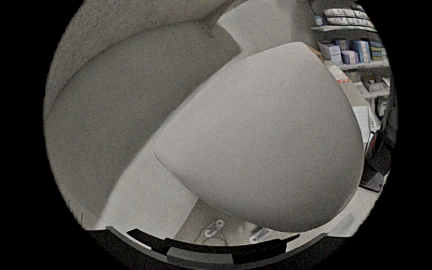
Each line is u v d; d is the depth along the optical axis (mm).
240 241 133
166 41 274
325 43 492
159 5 141
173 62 293
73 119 75
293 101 55
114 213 95
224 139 65
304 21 570
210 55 423
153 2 117
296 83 65
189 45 344
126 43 177
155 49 247
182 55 319
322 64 64
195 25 374
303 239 66
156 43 248
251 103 79
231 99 104
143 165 200
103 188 104
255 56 220
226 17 610
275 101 65
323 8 322
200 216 233
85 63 91
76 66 59
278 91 71
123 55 176
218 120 87
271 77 94
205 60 398
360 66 268
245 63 208
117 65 167
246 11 773
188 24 344
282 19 680
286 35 782
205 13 331
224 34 538
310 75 62
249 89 100
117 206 113
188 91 327
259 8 695
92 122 120
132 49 194
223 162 52
